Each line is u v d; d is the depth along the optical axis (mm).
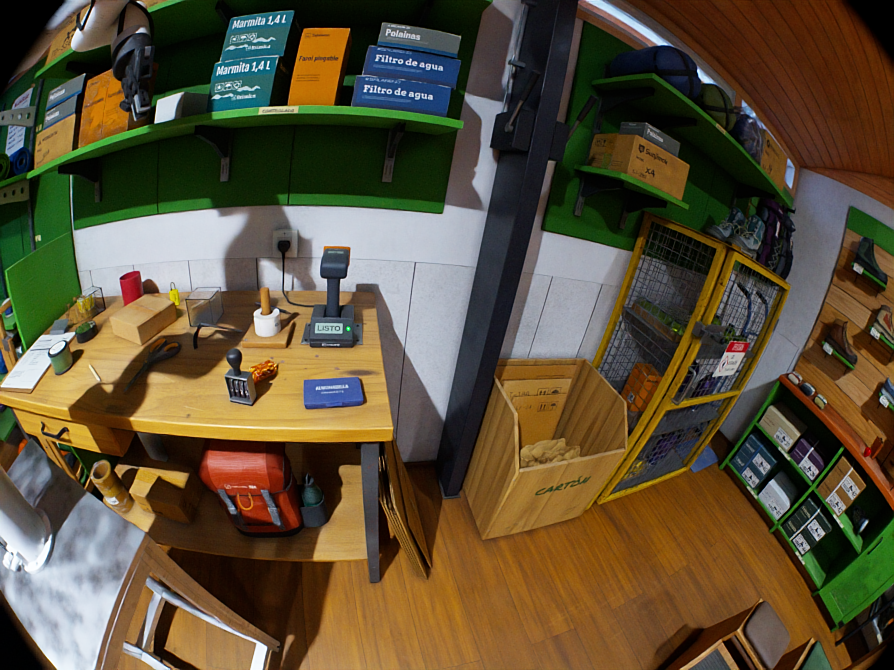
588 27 675
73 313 561
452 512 1334
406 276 1039
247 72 408
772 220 1158
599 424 1295
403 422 1362
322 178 801
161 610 517
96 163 455
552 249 1118
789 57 419
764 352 1730
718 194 1148
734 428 1954
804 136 850
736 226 1049
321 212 859
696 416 1370
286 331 708
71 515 198
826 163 907
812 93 503
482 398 1124
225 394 516
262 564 918
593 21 665
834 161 819
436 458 1540
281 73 468
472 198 956
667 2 552
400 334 1143
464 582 1053
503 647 828
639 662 727
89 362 443
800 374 1403
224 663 524
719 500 1489
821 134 712
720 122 651
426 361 1231
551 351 1369
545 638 862
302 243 890
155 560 269
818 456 1040
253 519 764
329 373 637
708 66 790
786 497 1210
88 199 511
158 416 418
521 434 1446
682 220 1178
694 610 894
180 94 393
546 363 1350
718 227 1067
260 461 688
